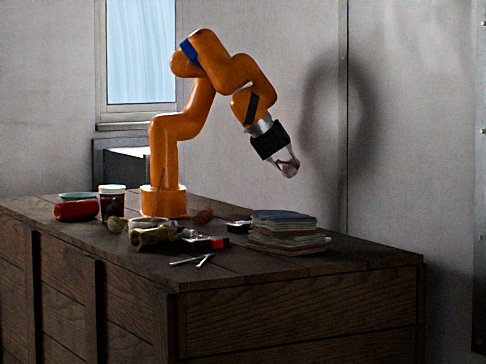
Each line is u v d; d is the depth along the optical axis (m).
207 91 3.252
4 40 4.642
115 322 2.675
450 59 2.631
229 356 2.431
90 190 4.887
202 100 3.264
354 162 3.003
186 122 3.253
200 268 2.502
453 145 2.639
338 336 2.570
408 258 2.637
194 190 3.860
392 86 2.836
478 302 2.577
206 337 2.399
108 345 2.724
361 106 2.961
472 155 2.581
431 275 2.739
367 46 2.921
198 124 3.282
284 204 3.336
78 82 4.816
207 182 3.770
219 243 2.748
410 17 2.755
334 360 2.564
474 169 2.578
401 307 2.642
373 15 2.890
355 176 3.003
